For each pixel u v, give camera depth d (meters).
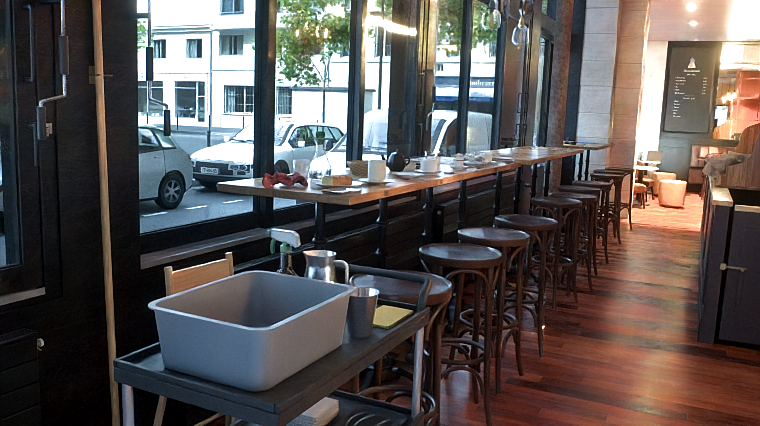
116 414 2.373
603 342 4.304
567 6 7.254
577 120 9.681
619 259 6.921
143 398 2.593
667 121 14.758
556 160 7.507
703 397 3.480
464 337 4.306
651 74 14.767
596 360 3.975
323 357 1.609
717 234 4.242
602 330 4.550
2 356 1.927
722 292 8.314
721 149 14.252
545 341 4.285
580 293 5.504
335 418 2.020
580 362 3.933
